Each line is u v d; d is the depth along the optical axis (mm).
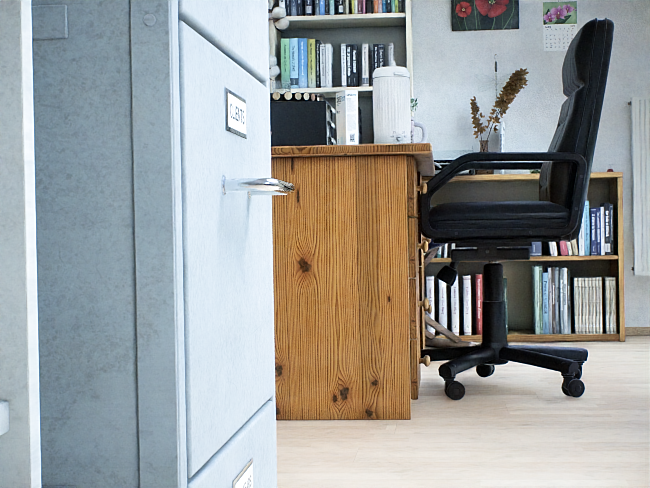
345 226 3416
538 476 2615
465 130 5887
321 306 3425
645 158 5724
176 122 808
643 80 5808
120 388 806
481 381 4224
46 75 808
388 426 3307
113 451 807
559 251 5639
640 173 5726
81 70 806
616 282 5605
